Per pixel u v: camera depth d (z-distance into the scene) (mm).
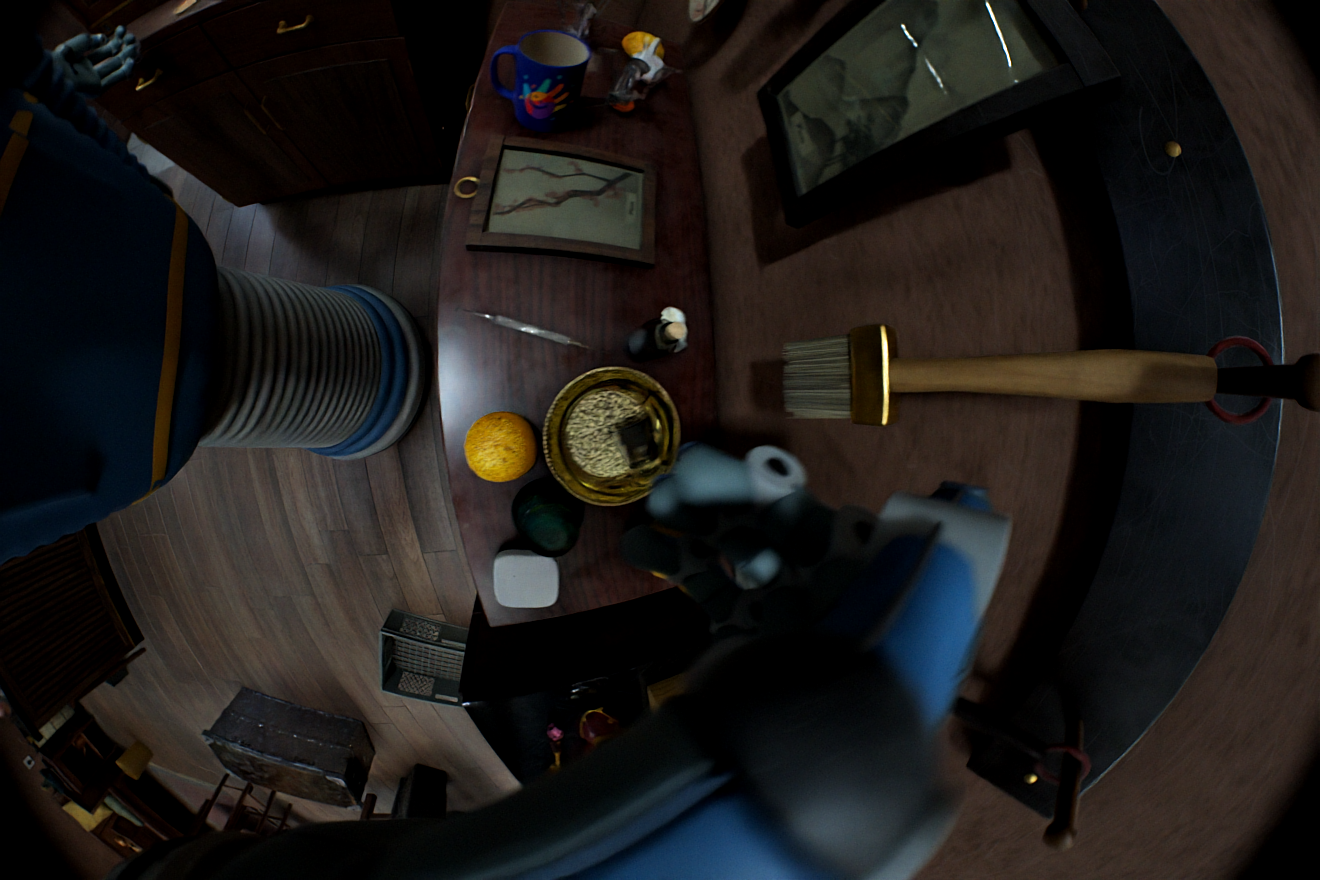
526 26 210
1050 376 57
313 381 375
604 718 256
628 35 253
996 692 78
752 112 239
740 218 303
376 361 587
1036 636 69
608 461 332
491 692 238
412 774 682
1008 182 74
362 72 240
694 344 367
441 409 255
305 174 412
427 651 854
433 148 571
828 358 167
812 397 183
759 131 240
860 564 70
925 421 155
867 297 185
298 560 619
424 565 867
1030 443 92
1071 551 64
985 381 84
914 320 154
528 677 277
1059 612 61
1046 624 66
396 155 534
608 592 344
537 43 166
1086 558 55
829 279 215
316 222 572
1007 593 93
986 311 108
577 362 311
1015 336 95
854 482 213
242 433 239
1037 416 88
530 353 289
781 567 108
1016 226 79
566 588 321
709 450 105
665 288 345
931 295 139
